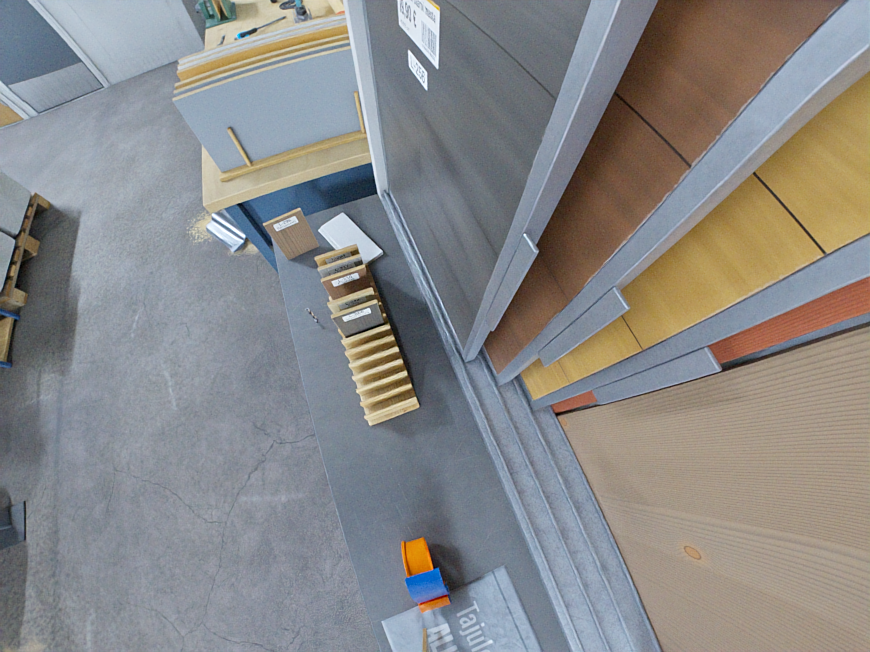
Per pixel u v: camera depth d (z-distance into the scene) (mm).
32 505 1326
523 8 165
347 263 659
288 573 1266
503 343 561
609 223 233
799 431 201
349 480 640
